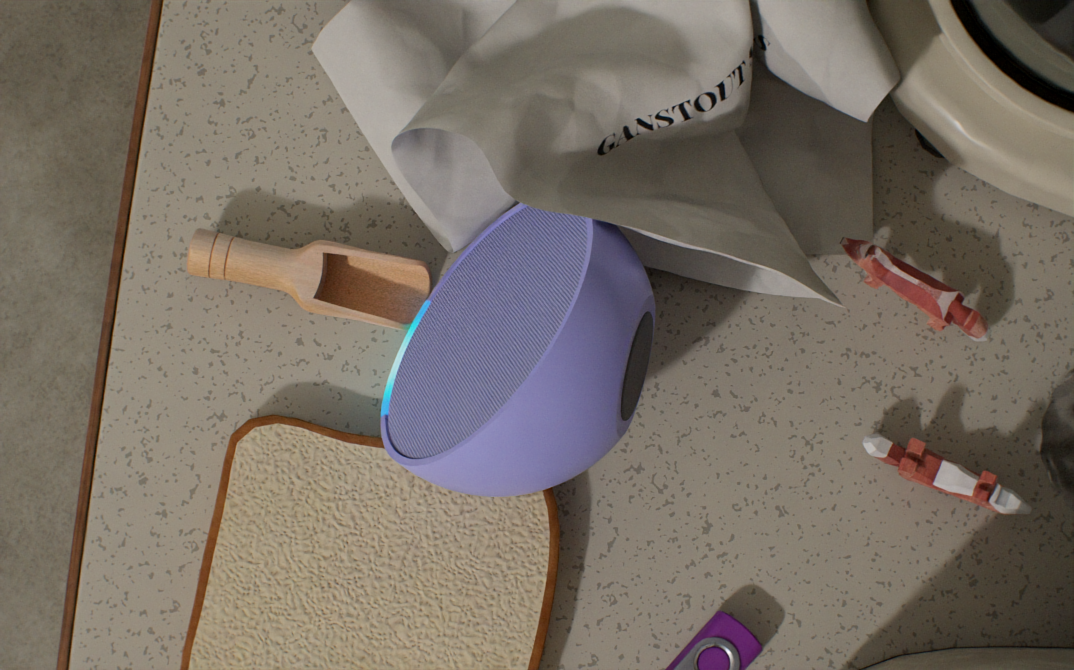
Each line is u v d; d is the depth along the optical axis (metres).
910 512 0.675
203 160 0.683
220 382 0.675
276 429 0.661
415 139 0.638
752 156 0.685
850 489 0.676
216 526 0.657
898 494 0.676
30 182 1.589
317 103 0.686
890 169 0.688
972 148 0.652
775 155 0.684
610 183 0.639
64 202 1.588
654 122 0.635
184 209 0.681
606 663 0.668
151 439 0.673
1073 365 0.682
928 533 0.675
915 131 0.688
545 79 0.616
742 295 0.682
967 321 0.664
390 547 0.658
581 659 0.668
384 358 0.677
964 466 0.665
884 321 0.682
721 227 0.618
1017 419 0.679
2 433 1.568
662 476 0.675
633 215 0.607
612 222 0.602
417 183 0.644
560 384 0.585
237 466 0.659
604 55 0.632
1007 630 0.672
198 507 0.671
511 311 0.617
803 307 0.682
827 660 0.670
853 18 0.622
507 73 0.636
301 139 0.684
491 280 0.641
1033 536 0.675
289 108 0.686
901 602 0.672
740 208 0.656
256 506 0.658
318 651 0.654
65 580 1.557
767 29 0.643
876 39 0.624
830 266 0.684
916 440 0.658
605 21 0.649
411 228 0.682
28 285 1.580
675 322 0.681
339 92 0.681
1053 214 0.687
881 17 0.656
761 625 0.670
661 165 0.655
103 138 1.594
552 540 0.659
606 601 0.670
